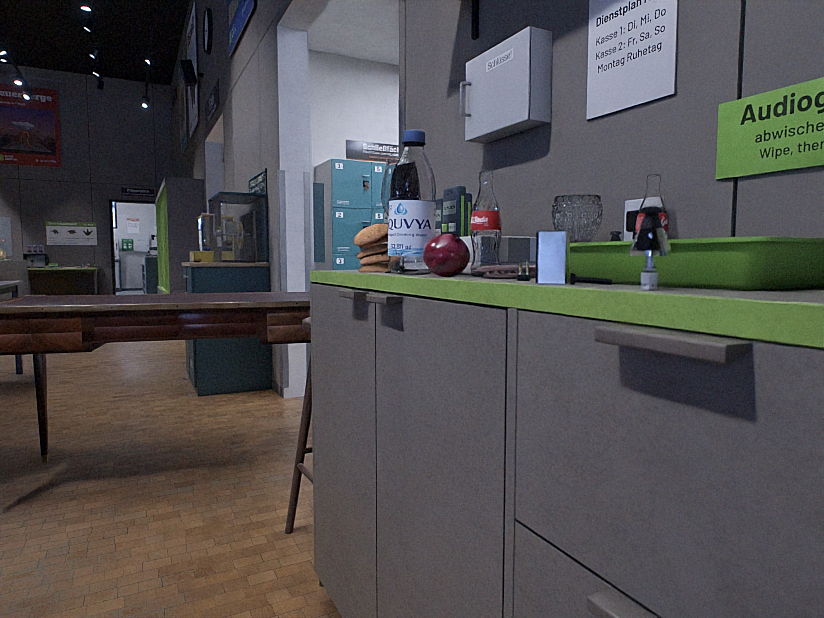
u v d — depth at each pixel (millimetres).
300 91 3576
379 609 1092
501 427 703
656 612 500
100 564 1677
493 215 899
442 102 1686
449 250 880
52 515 1996
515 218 1386
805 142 781
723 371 434
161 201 8402
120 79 11292
